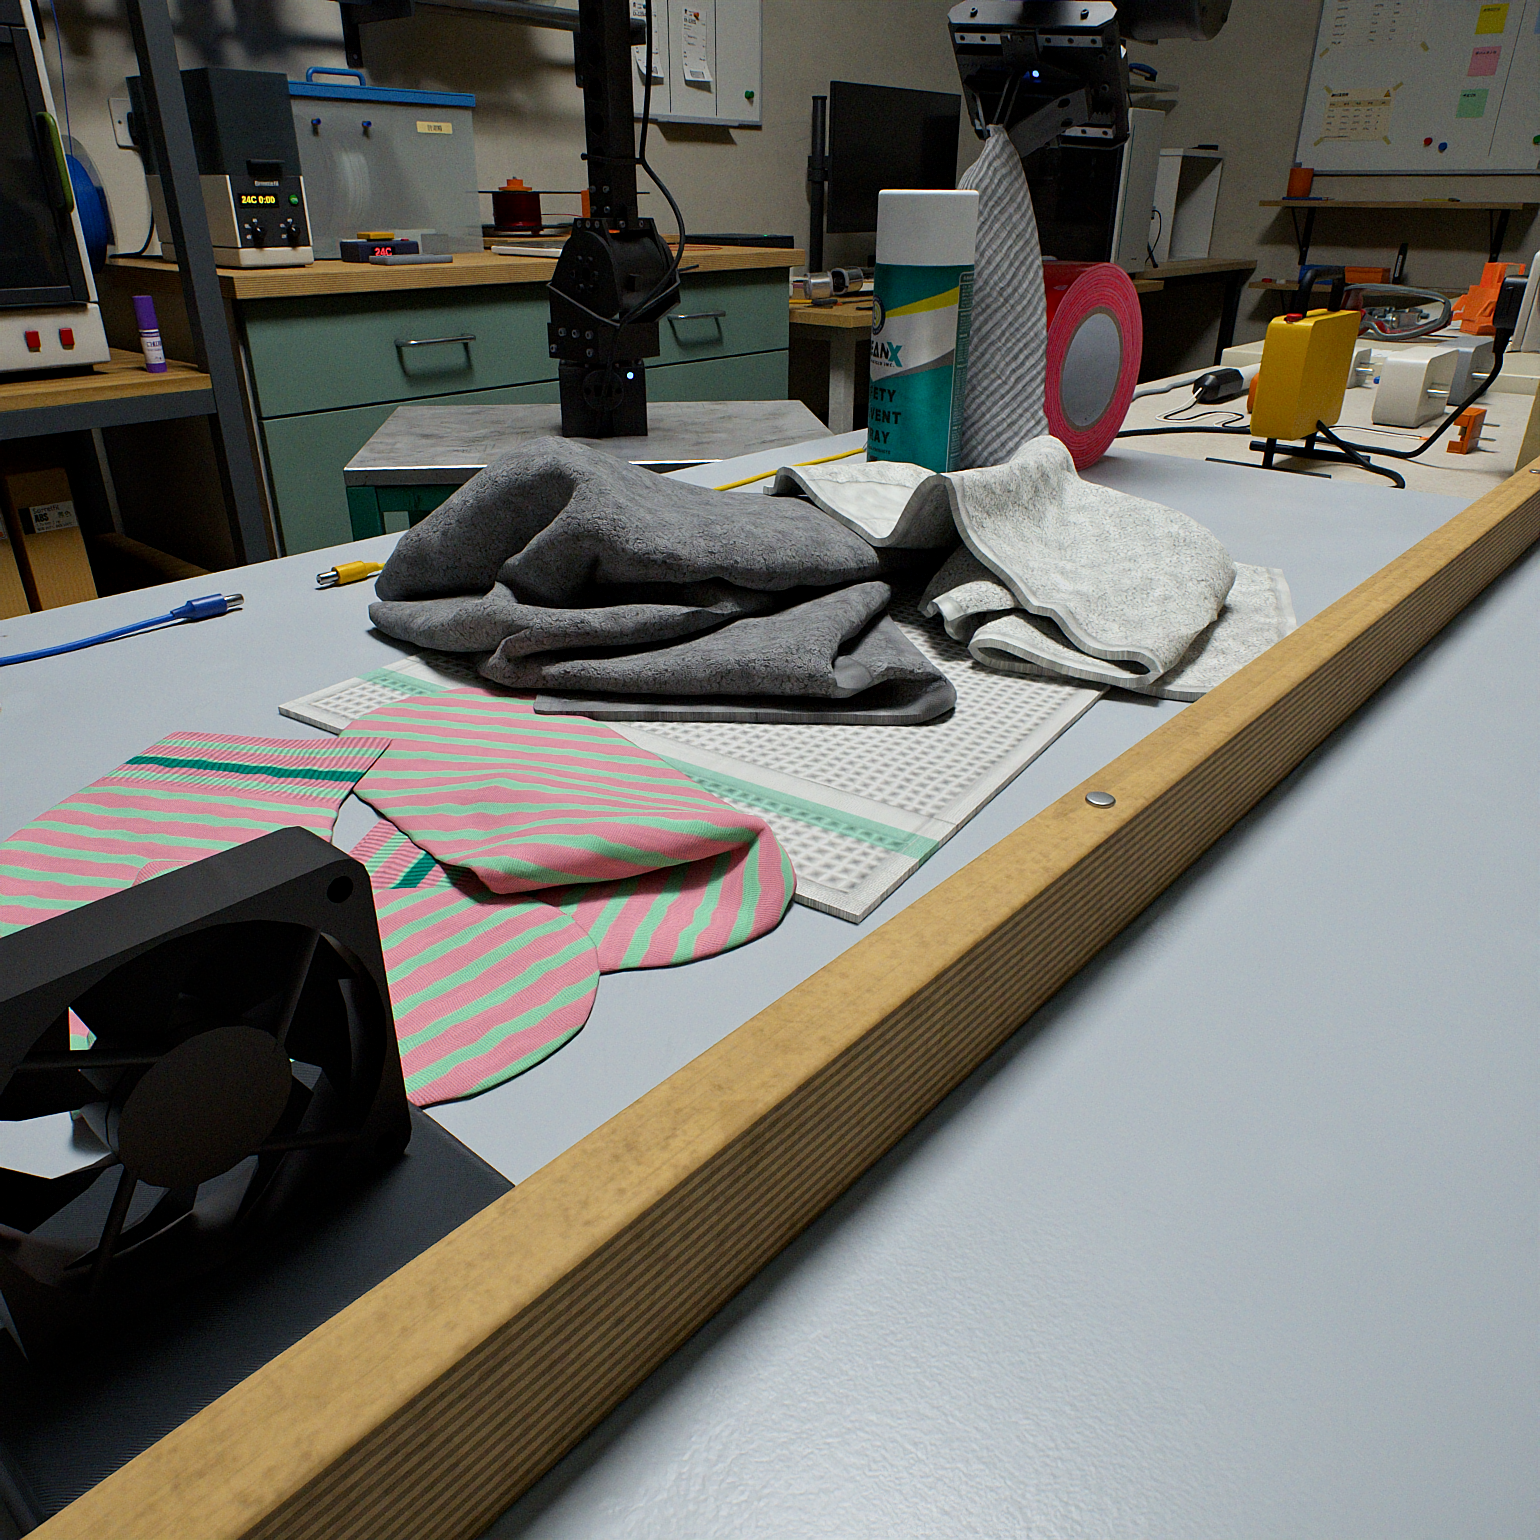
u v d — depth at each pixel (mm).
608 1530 180
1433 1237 232
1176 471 870
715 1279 210
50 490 1545
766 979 306
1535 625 563
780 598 530
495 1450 175
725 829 340
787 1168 218
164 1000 164
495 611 466
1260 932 327
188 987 174
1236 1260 226
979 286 753
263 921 179
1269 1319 215
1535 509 660
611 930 321
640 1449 192
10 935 155
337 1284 177
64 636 536
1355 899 343
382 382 1777
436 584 543
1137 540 552
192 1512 143
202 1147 170
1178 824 336
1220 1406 199
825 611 490
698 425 1227
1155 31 753
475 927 318
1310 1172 247
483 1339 166
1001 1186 243
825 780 403
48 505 1547
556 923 321
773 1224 220
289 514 1726
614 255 1077
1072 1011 295
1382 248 3852
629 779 397
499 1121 259
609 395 1158
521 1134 255
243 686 483
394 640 534
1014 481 544
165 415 1538
